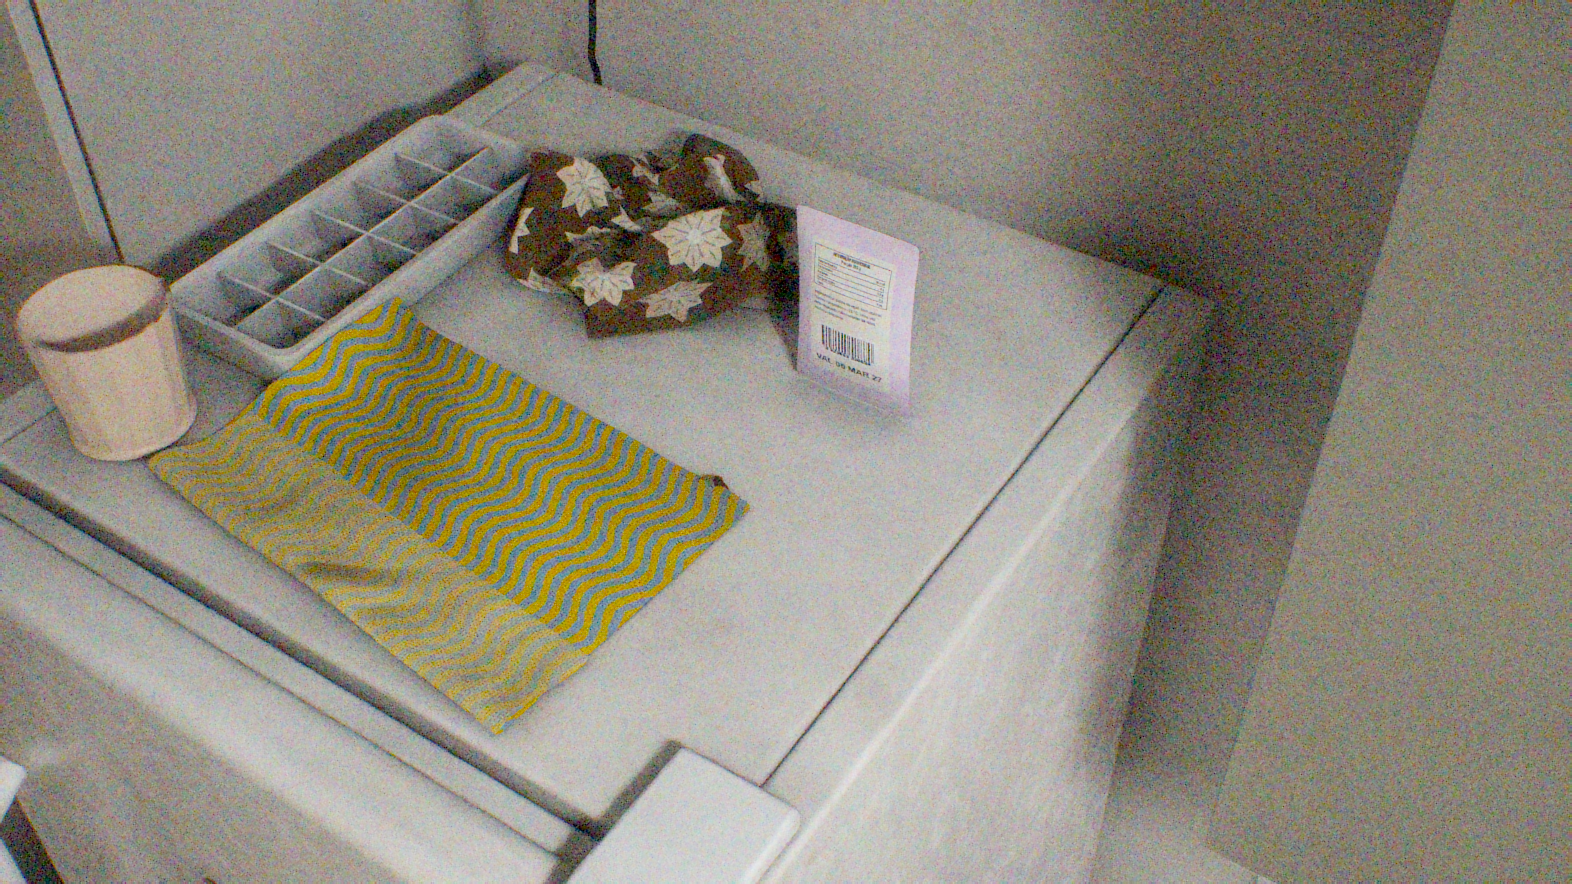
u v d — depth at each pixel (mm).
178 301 1043
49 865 2456
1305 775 877
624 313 1062
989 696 955
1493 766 796
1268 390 1152
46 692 934
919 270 1096
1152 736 1443
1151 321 1051
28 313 942
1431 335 679
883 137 1221
